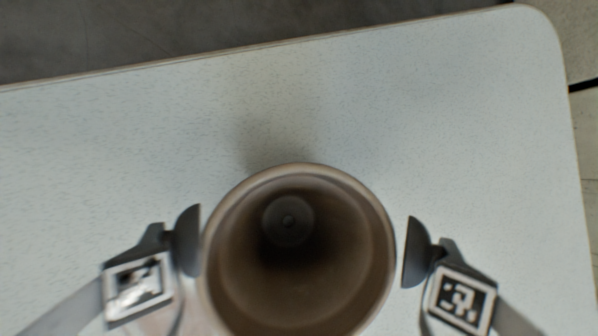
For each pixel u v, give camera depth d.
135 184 0.178
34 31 0.730
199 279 0.101
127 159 0.176
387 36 0.225
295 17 0.927
